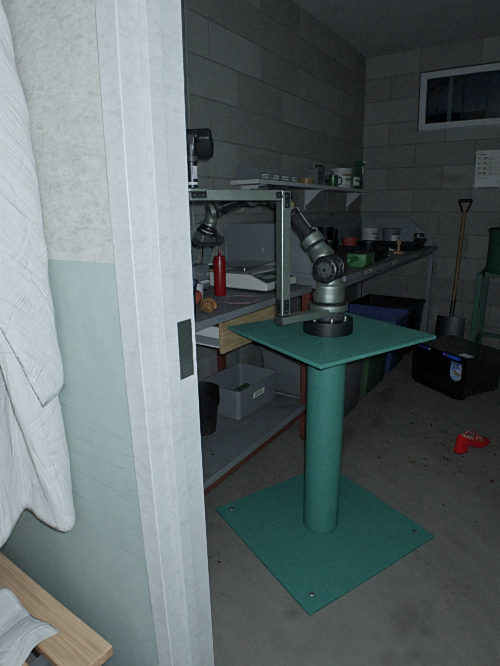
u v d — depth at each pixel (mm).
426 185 3872
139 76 515
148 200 556
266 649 1218
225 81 2355
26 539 990
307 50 3027
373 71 3889
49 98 581
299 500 1864
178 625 737
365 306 3749
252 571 1505
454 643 1210
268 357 2665
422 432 2439
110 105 511
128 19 489
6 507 725
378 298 4192
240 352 2849
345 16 3031
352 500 1855
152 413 616
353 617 1314
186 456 693
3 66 558
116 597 803
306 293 2173
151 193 552
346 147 3792
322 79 3272
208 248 1800
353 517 1749
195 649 768
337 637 1249
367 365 2871
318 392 1517
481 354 2816
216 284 1934
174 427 640
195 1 2081
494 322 3813
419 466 2112
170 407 627
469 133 3580
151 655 784
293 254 2276
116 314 602
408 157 3902
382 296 4166
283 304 1331
